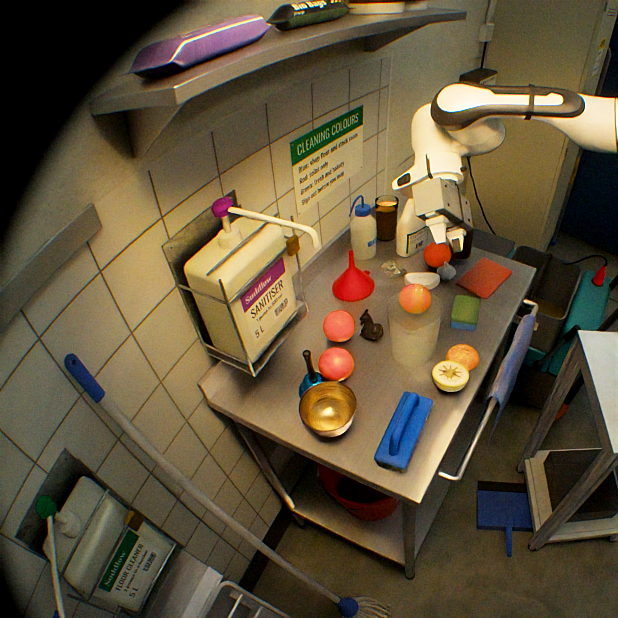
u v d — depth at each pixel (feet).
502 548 5.663
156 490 2.676
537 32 4.381
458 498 5.979
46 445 1.554
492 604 5.229
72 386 1.675
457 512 5.865
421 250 4.181
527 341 3.975
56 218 1.196
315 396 2.930
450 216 2.434
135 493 2.440
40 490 1.534
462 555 5.545
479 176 6.656
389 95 3.465
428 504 5.173
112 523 1.757
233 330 2.476
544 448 6.583
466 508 5.914
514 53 4.754
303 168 2.927
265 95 2.125
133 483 2.399
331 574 5.154
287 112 2.416
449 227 2.565
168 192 1.849
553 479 5.472
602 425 3.578
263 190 2.652
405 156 4.452
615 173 8.112
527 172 6.312
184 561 3.187
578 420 6.942
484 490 6.077
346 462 2.876
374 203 4.256
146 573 2.122
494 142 2.403
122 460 2.242
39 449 1.503
